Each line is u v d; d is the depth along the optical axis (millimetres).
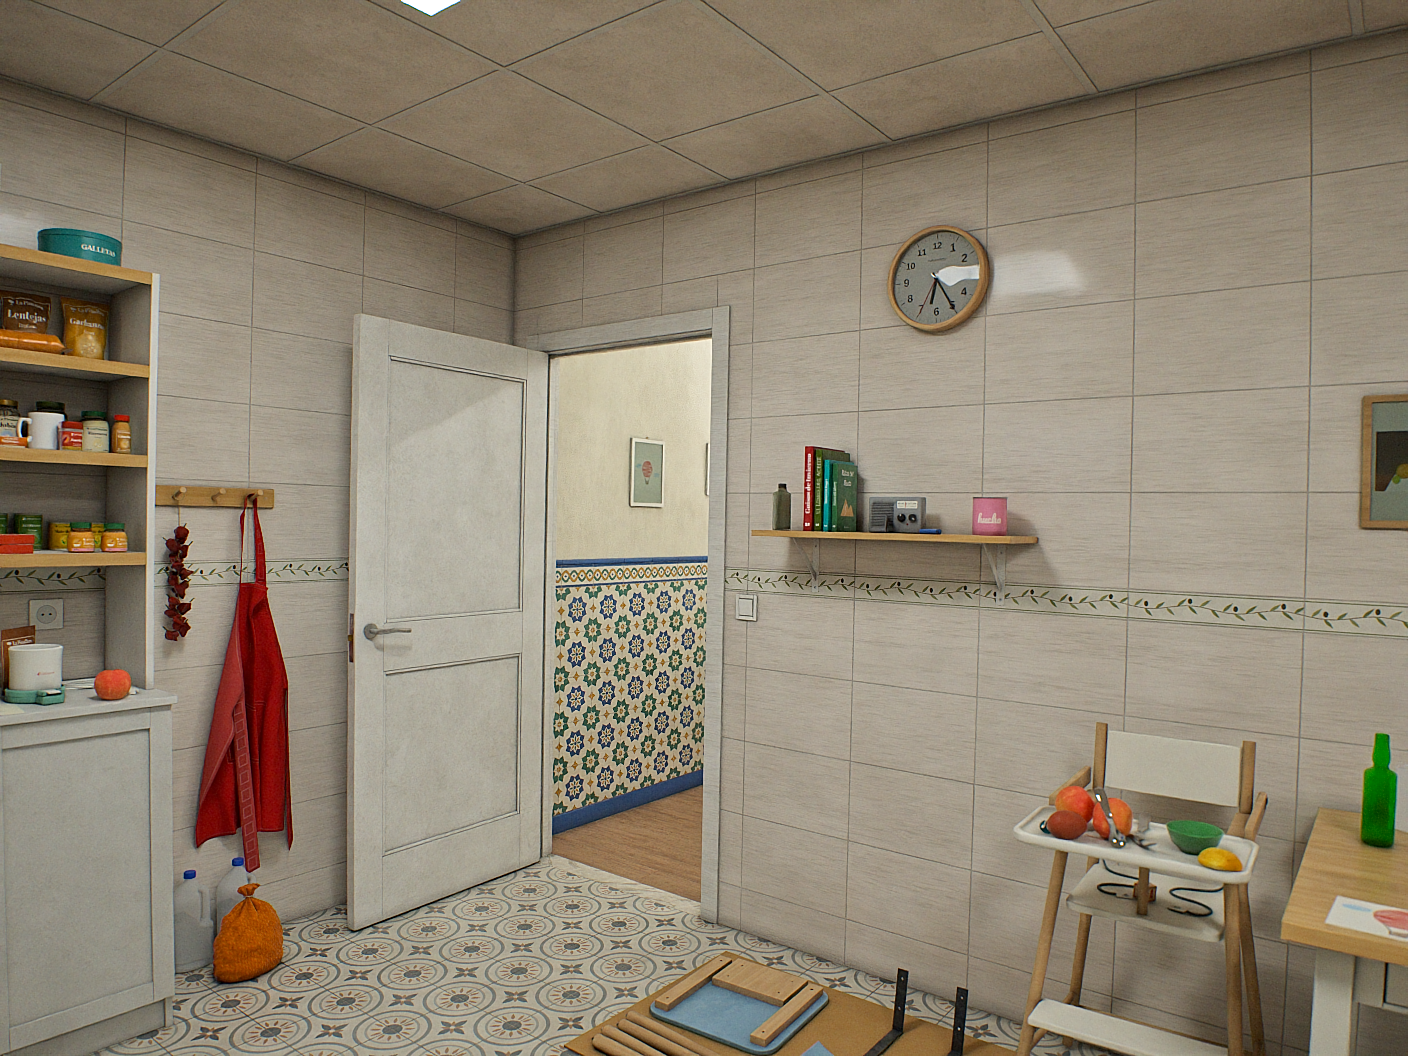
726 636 3199
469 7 2094
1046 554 2544
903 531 2681
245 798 2929
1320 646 2151
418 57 2330
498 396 3536
